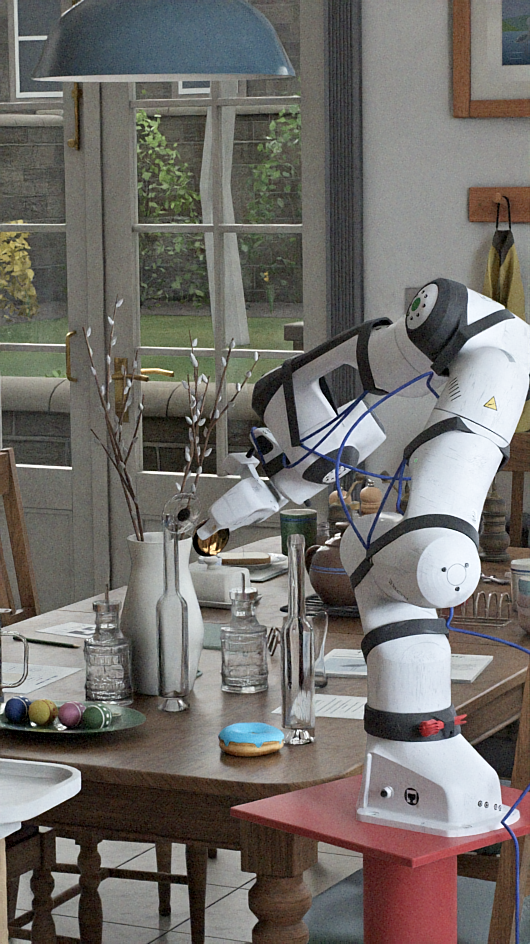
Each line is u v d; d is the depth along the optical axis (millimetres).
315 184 6703
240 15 3956
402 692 3189
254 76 4235
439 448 3185
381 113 6393
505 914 3603
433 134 6337
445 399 3211
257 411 3626
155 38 3880
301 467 3593
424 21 6309
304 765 3622
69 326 7097
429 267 6388
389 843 3096
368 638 3215
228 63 3898
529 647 4448
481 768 3185
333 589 4746
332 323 6509
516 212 6246
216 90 6804
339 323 6500
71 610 4862
